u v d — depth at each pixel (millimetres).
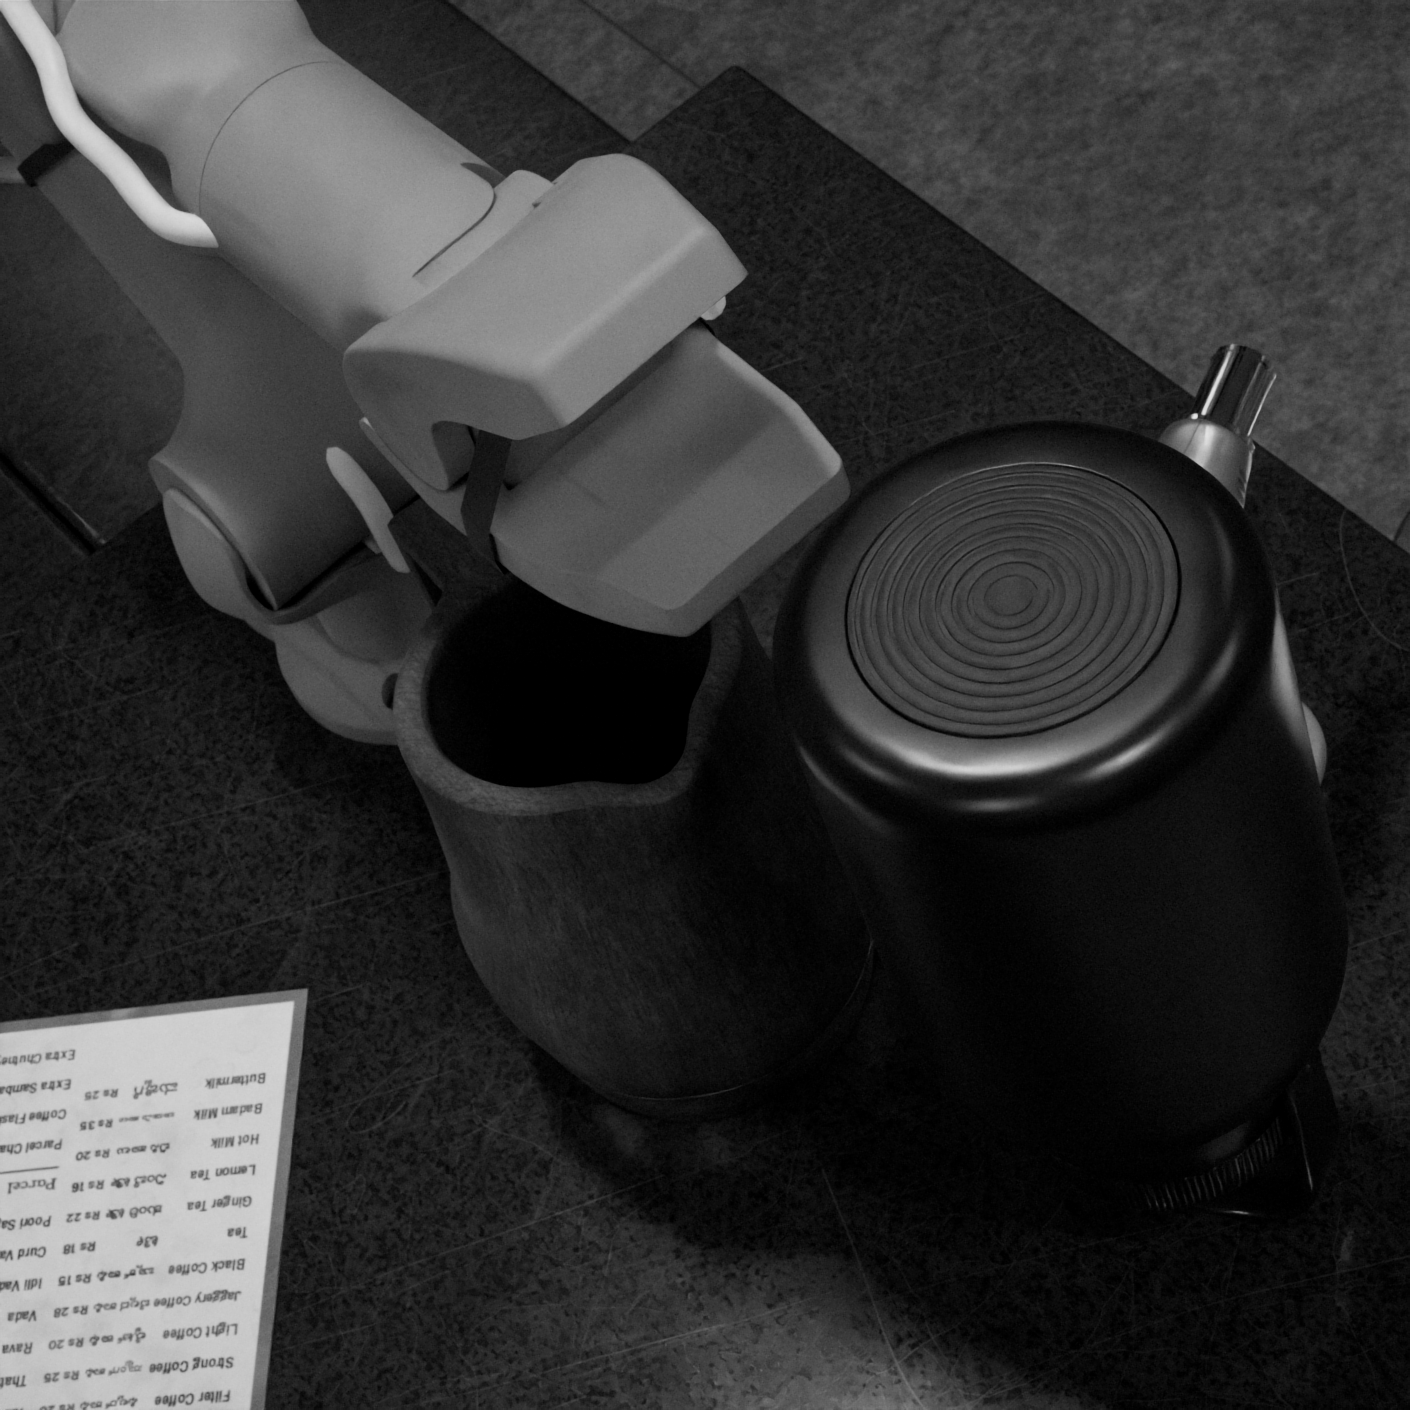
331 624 1280
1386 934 1151
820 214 1389
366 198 980
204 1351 1166
